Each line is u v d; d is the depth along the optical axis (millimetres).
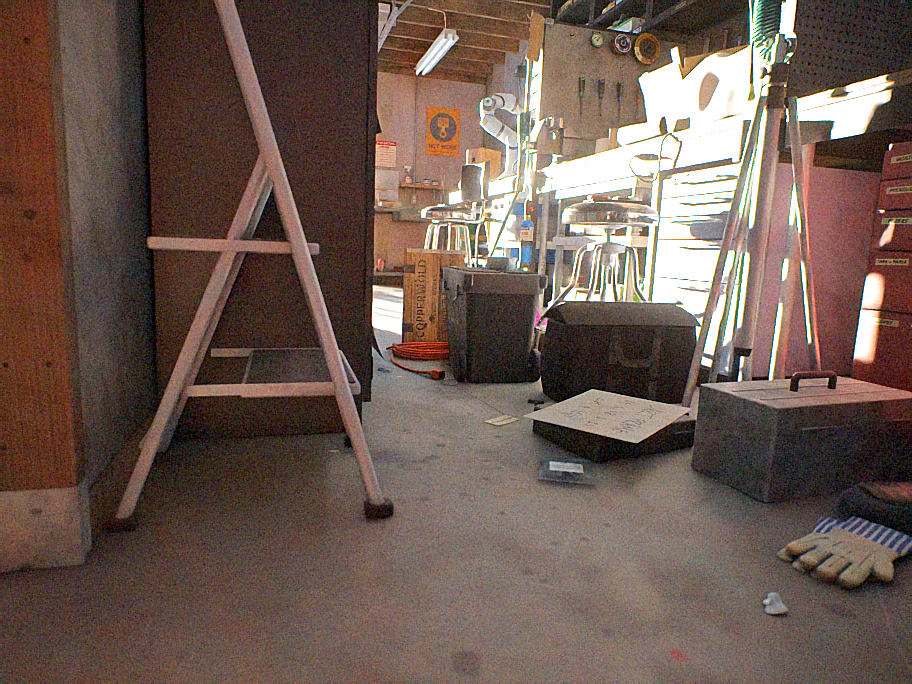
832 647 754
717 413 1298
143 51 1289
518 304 2103
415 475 1261
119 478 1075
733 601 846
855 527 1045
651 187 2551
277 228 1399
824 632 784
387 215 7131
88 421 914
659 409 1583
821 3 1732
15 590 801
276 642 719
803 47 1739
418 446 1444
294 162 1386
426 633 748
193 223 1347
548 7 5027
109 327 1027
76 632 722
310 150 1391
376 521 1044
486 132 7198
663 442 1468
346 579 860
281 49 1339
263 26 1322
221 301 1259
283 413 1473
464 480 1245
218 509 1064
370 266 1475
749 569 935
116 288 1071
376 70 1404
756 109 1634
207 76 1307
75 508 854
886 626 802
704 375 2205
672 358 1931
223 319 1399
